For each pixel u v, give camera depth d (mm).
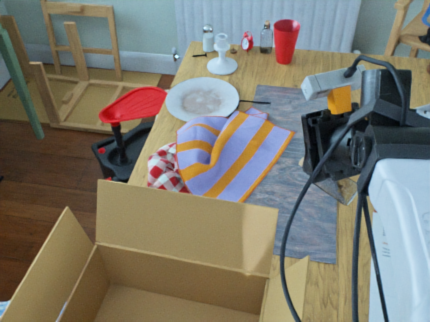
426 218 398
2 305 1163
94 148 2030
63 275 702
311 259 892
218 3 2255
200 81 1306
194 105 1242
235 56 1425
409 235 391
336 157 623
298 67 1367
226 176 1059
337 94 618
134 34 2577
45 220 1951
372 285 849
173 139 1160
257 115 1196
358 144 508
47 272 668
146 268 793
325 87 609
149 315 816
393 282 852
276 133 1155
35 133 2302
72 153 2243
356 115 547
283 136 1146
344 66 1361
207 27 1388
